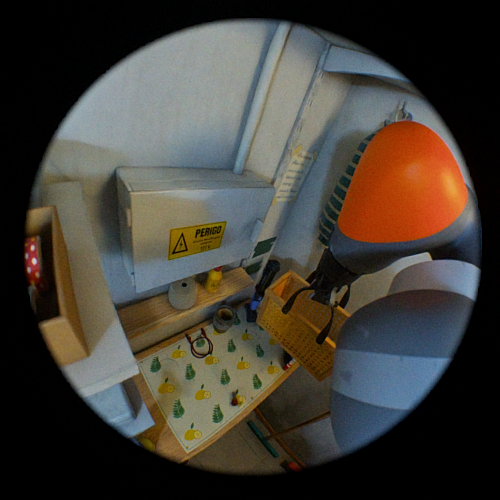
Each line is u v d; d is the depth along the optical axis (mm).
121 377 121
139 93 251
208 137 367
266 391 716
